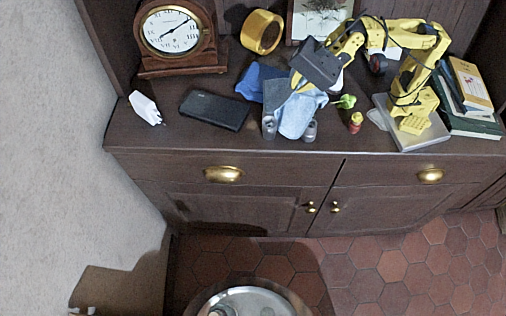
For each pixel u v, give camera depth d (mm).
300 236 1156
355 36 393
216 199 838
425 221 1021
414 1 623
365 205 849
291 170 661
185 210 946
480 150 562
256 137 592
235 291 735
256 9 661
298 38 738
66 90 474
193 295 1124
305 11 676
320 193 768
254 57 726
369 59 715
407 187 732
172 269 1129
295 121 555
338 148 574
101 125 625
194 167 668
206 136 596
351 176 678
